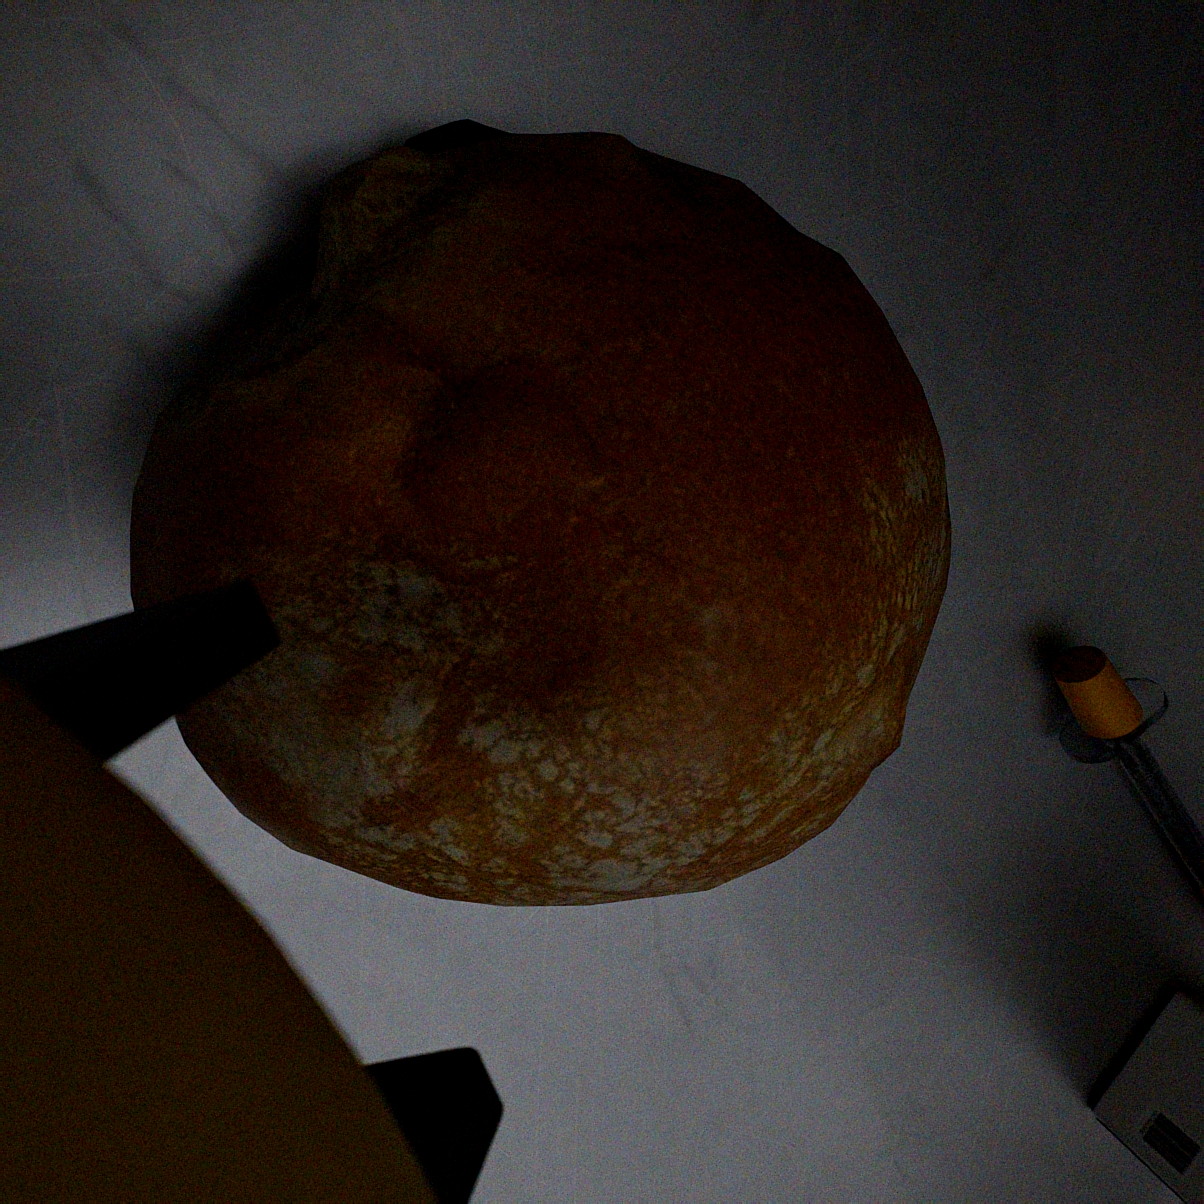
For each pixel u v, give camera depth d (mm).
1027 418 192
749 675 107
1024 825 231
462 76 138
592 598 104
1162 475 209
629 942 200
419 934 182
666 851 118
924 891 226
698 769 109
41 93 123
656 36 145
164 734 153
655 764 107
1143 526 212
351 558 105
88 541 140
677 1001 210
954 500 192
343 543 105
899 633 121
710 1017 215
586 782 106
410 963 183
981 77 165
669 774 108
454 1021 191
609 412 101
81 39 123
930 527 127
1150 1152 261
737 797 115
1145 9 171
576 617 104
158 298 134
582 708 104
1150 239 187
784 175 158
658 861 119
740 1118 229
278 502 105
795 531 107
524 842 112
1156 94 178
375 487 106
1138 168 181
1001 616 207
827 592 109
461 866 115
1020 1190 277
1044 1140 274
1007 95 168
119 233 130
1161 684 231
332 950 176
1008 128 170
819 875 213
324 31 131
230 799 124
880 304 172
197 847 161
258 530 105
